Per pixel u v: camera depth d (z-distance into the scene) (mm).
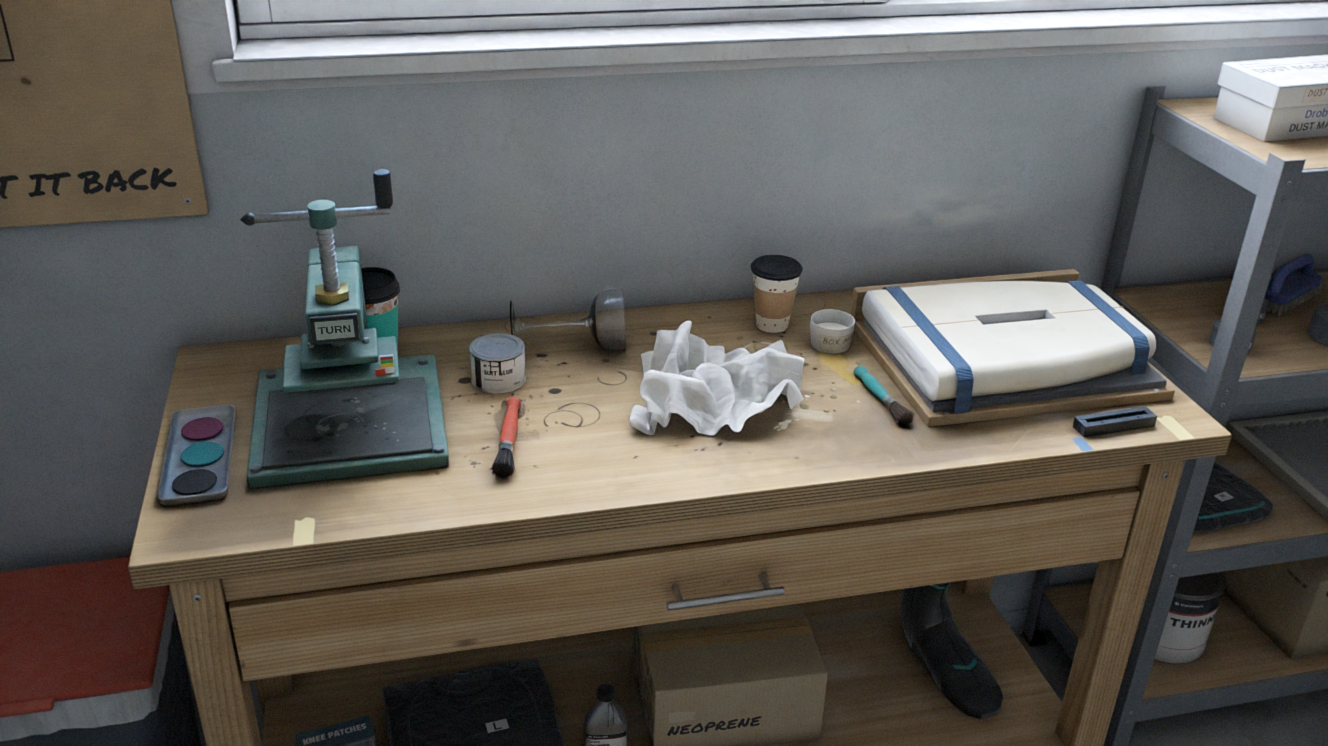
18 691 1755
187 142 1744
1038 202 2139
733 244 2042
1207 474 2054
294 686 2212
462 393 1802
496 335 1835
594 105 1867
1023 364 1755
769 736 2104
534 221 1939
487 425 1728
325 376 1606
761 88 1915
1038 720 2183
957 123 2025
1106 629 1967
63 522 2015
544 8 1857
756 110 1932
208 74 1716
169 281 1852
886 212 2079
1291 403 2528
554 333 1970
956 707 2206
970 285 1968
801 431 1734
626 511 1573
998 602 2626
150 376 1922
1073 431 1751
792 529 1723
